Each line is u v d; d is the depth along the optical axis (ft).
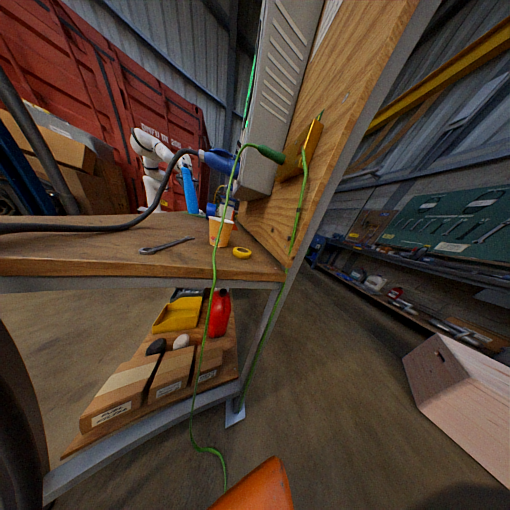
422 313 5.749
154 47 9.097
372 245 7.885
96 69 6.378
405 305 5.403
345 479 1.887
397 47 0.648
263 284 1.056
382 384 3.016
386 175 7.972
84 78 6.464
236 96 11.004
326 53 0.953
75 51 6.214
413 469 2.205
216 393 1.694
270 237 1.352
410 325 5.690
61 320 2.658
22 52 6.101
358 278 7.623
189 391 1.625
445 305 5.729
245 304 4.021
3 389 0.670
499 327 5.067
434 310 5.896
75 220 0.986
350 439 2.152
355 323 4.667
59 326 2.571
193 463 1.648
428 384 2.902
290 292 5.465
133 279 0.732
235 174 1.438
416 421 2.692
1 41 5.871
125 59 6.431
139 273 0.681
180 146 7.690
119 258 0.659
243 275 0.892
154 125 7.196
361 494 1.864
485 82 6.692
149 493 1.529
